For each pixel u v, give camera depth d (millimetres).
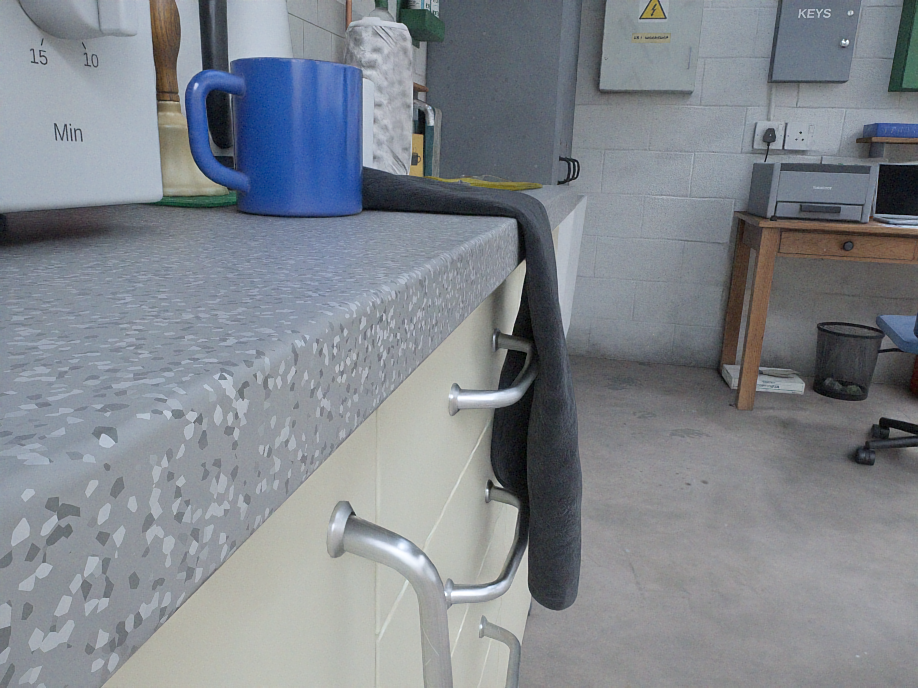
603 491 2066
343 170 436
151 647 154
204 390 121
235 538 134
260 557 202
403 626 374
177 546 115
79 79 274
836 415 2778
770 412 2786
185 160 539
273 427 145
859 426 2666
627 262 3340
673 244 3275
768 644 1427
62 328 153
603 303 3410
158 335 150
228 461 129
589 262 3378
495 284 414
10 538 81
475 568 604
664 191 3229
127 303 179
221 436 126
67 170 273
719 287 3276
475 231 386
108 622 100
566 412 531
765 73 3027
